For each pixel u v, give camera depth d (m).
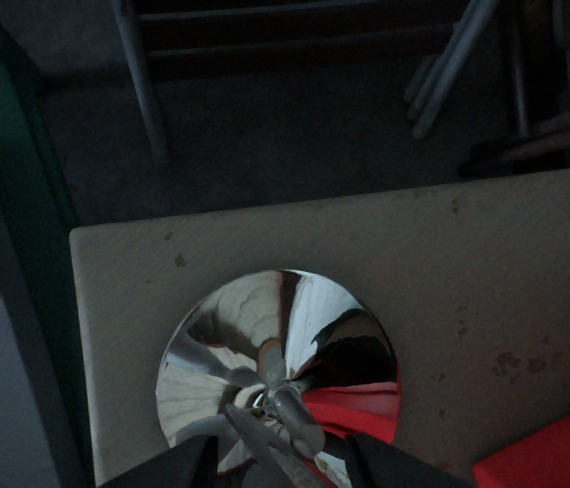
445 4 0.767
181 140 0.980
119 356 0.208
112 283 0.209
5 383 0.701
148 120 0.828
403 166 1.028
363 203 0.221
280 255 0.216
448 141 1.039
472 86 1.046
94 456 0.208
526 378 0.227
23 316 0.750
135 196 0.969
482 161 0.969
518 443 0.219
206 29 0.731
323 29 0.767
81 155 0.960
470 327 0.225
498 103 1.051
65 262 0.809
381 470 0.105
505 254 0.227
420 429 0.221
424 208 0.224
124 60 0.972
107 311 0.208
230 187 0.989
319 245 0.218
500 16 1.051
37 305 0.803
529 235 0.229
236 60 0.794
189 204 0.980
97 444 0.207
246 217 0.215
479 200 0.226
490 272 0.226
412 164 1.030
